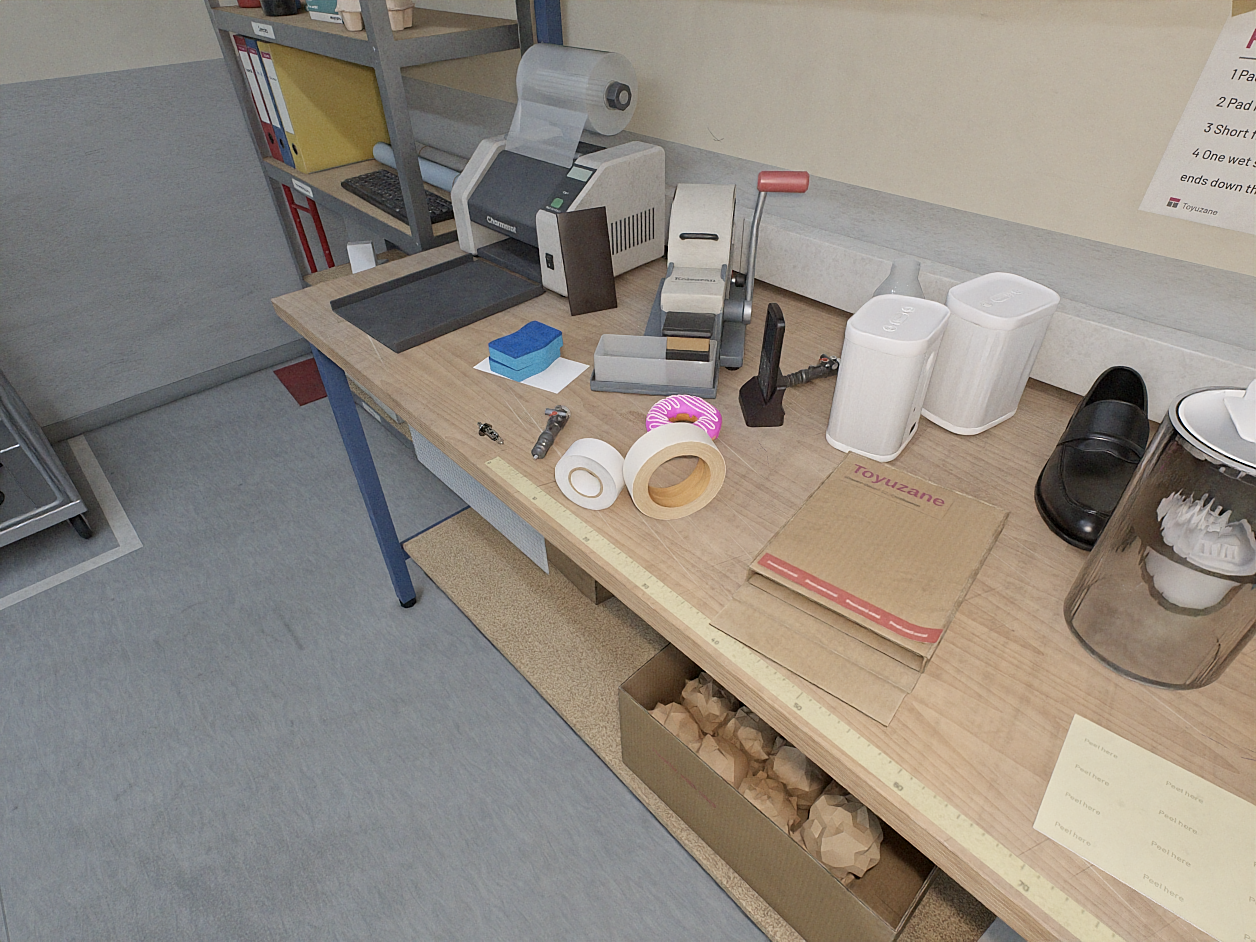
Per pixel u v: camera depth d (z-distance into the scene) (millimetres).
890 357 814
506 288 1356
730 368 1098
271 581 2008
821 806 1012
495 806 1483
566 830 1440
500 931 1303
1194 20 787
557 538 840
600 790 1502
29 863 1431
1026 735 611
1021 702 635
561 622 1578
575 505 863
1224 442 528
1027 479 875
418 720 1646
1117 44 843
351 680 1739
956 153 1026
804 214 1259
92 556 2112
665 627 732
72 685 1757
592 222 1214
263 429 2609
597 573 799
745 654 683
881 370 829
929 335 802
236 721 1661
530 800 1490
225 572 2042
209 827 1471
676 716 1211
